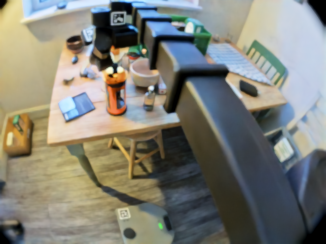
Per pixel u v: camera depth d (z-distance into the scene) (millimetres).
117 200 1098
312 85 772
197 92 132
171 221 960
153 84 692
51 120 564
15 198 895
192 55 172
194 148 145
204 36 840
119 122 606
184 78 143
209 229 1035
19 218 810
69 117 572
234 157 100
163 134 1497
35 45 871
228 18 1164
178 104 162
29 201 925
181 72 138
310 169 102
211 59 988
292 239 64
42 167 1122
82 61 804
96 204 1051
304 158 122
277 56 1018
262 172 95
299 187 97
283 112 1077
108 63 400
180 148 1435
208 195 1206
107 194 1113
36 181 1039
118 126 596
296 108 947
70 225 911
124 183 1186
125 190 1154
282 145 845
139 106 665
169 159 1359
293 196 85
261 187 88
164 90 703
